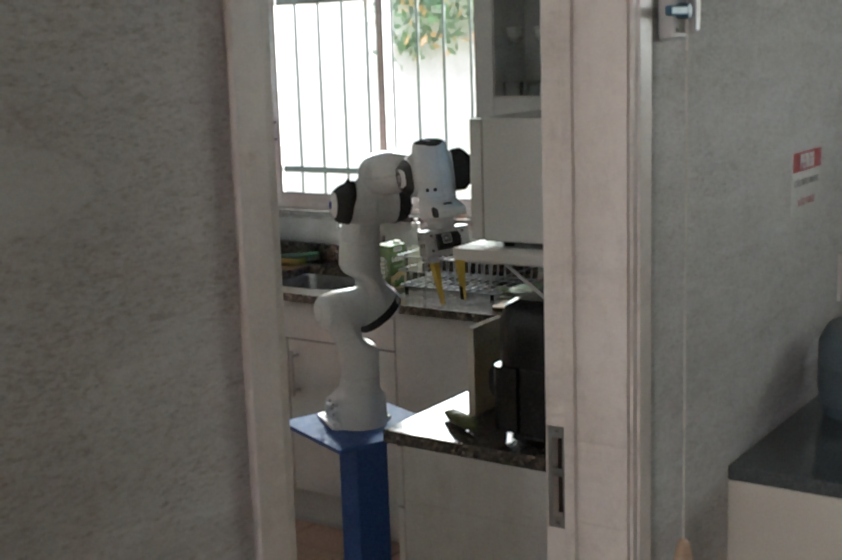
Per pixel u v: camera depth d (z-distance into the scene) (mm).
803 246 2793
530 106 4085
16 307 1044
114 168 1120
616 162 2009
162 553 1209
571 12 2003
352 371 3417
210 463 1254
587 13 1993
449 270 4755
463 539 2732
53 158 1064
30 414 1065
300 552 4399
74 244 1090
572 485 2148
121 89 1120
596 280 2066
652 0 2032
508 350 2641
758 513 2479
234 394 1276
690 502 2348
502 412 2673
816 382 2959
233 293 1262
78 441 1111
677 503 2295
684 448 2191
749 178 2472
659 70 2077
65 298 1086
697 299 2297
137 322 1158
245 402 1287
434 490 2755
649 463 2140
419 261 4564
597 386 2100
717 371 2411
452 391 4154
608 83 1993
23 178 1040
